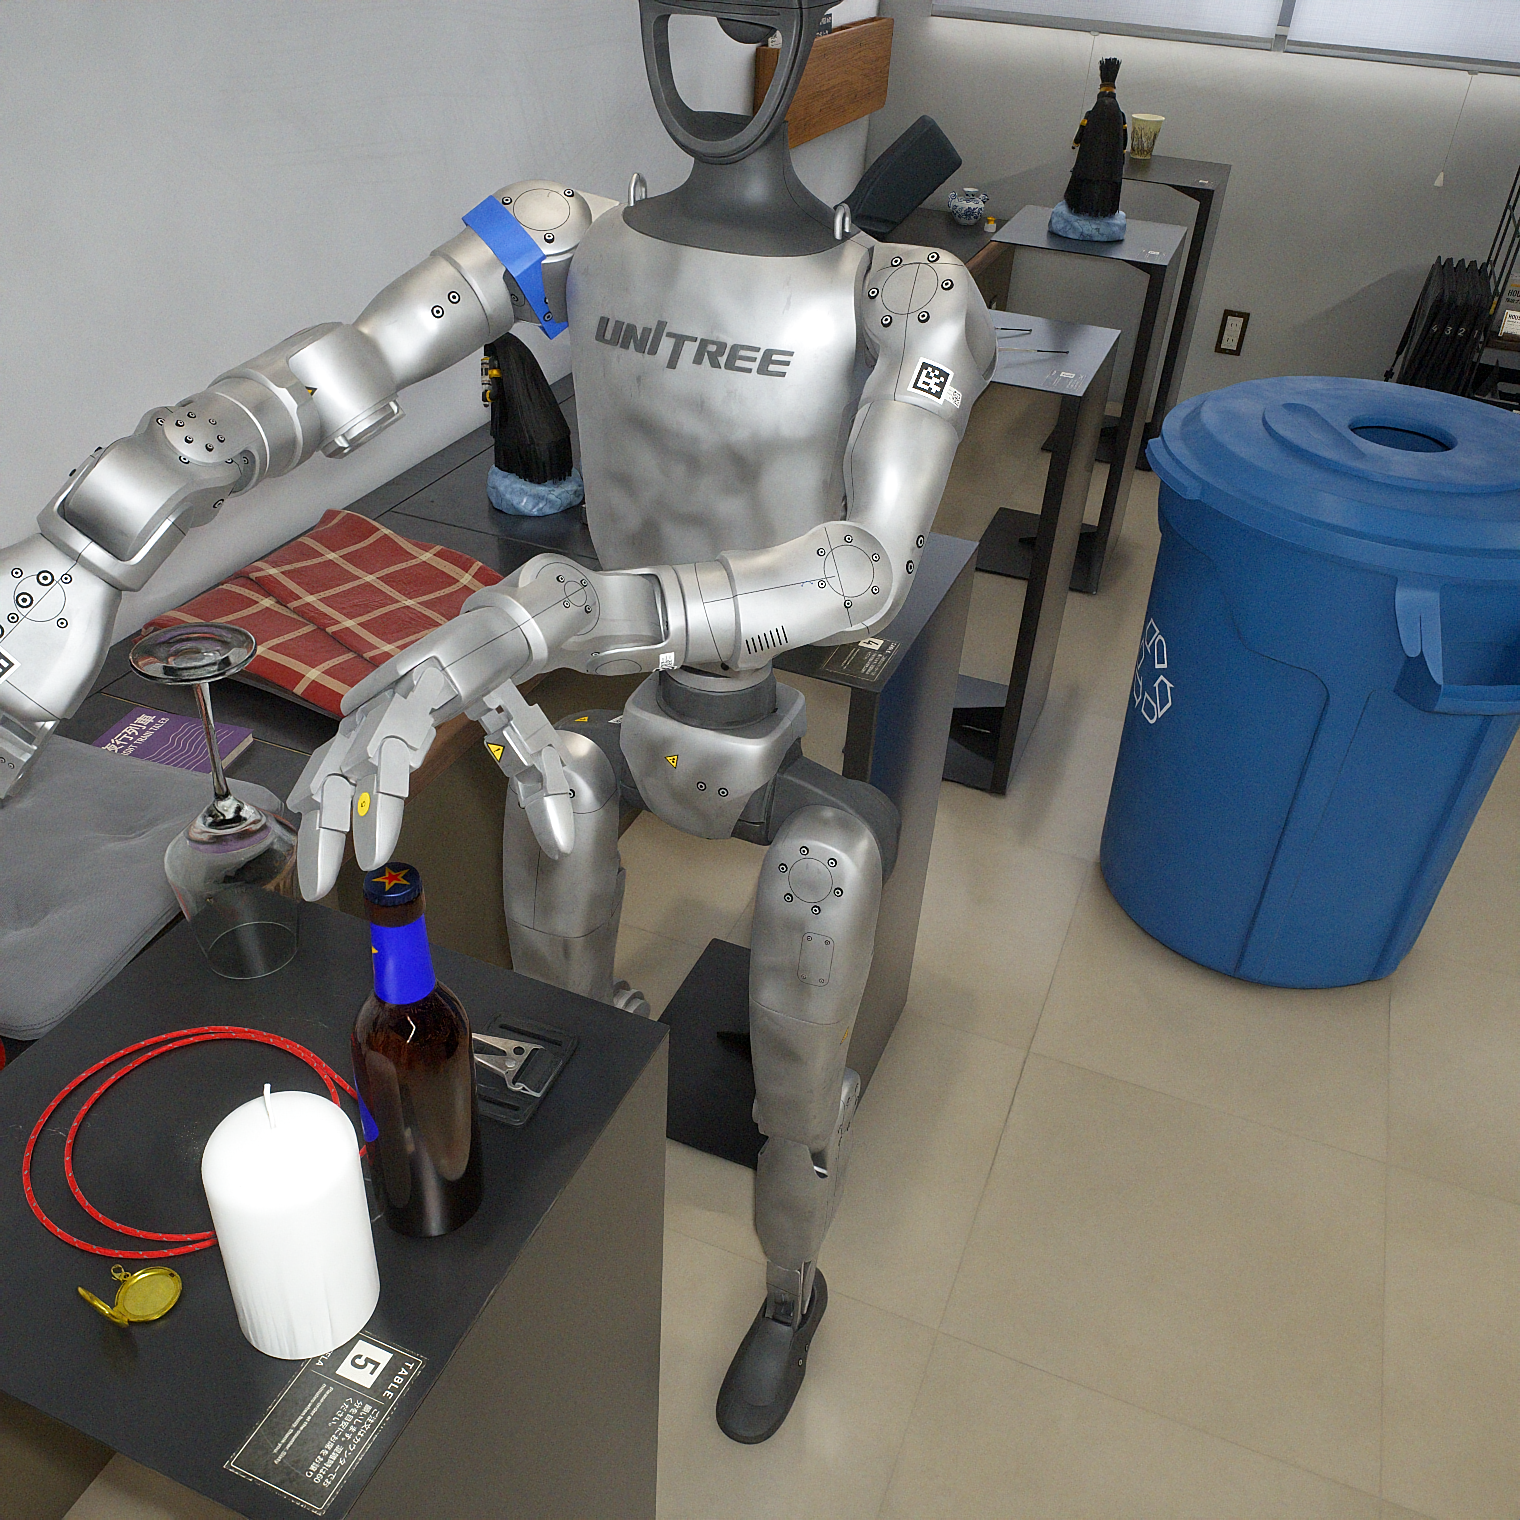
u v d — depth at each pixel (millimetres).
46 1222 737
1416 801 1778
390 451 2160
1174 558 1830
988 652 2768
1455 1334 1533
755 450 895
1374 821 1791
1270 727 1763
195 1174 773
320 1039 862
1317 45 3381
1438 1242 1635
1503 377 3537
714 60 2890
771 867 1077
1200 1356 1493
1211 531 1712
